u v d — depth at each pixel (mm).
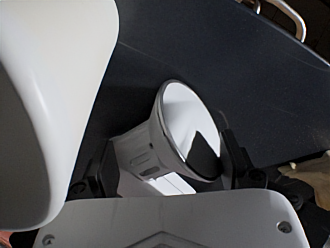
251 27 160
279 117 205
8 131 62
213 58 172
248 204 85
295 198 107
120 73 173
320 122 212
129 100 185
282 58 174
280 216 79
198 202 89
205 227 78
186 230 78
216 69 177
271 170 242
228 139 146
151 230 79
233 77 181
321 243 85
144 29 156
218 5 150
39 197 61
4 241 154
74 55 63
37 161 62
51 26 54
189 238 75
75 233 79
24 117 58
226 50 169
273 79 184
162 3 147
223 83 183
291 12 244
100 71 96
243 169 125
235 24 158
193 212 85
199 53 169
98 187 130
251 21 157
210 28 159
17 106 57
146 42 162
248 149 222
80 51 69
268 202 85
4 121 60
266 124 208
